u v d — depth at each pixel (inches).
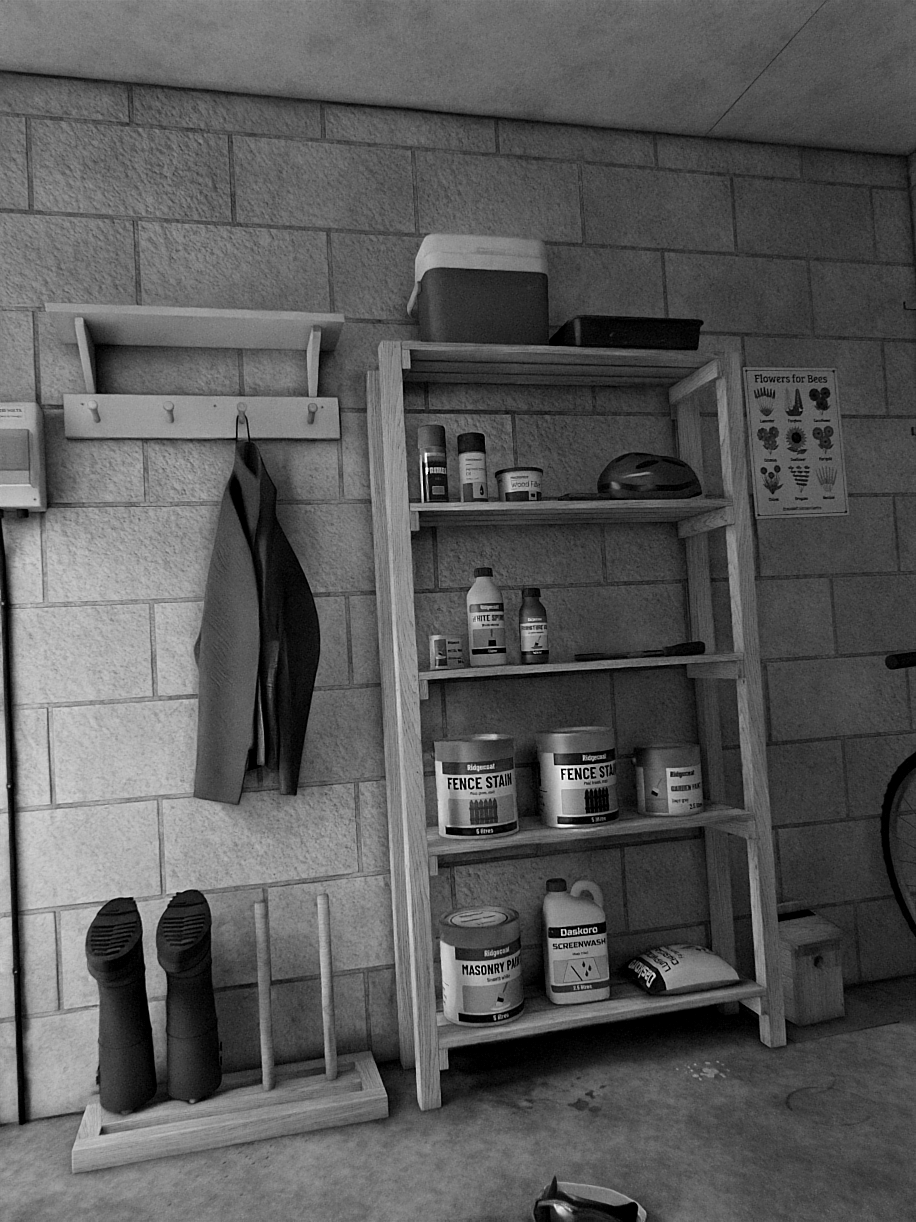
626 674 94.51
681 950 88.18
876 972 99.79
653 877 94.03
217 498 85.43
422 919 77.80
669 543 96.49
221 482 85.60
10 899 79.36
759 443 99.67
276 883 84.98
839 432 102.22
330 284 89.25
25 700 80.50
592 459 94.87
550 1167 67.51
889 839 98.09
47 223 83.07
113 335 81.42
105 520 82.92
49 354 82.51
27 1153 73.64
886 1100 74.46
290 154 88.86
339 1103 75.39
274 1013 84.20
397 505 79.20
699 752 88.11
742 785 97.06
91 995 80.52
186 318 78.42
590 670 93.69
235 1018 83.35
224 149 87.33
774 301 101.18
